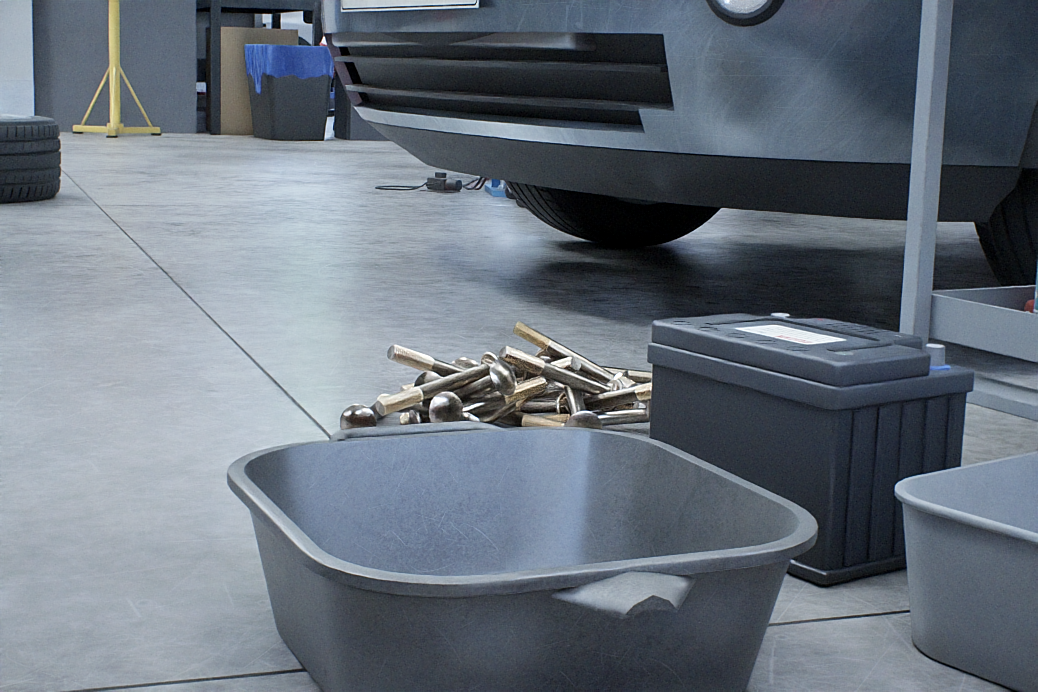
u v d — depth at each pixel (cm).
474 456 132.6
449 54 267.6
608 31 227.2
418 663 98.2
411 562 130.3
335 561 97.8
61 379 208.8
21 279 297.9
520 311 277.9
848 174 225.1
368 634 98.7
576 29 231.2
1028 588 109.7
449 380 180.0
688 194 242.8
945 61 161.1
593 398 187.8
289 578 110.0
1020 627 110.8
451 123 271.7
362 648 99.6
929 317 165.8
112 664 112.3
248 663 113.4
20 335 239.8
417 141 296.1
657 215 377.9
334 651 102.6
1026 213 235.5
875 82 216.2
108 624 120.1
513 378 178.7
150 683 109.3
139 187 507.4
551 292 302.2
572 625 99.8
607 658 101.8
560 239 393.9
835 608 128.9
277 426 186.2
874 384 132.9
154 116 847.8
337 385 210.5
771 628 123.8
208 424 186.1
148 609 123.7
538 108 252.7
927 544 116.2
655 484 129.7
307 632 108.5
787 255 375.0
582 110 244.3
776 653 118.5
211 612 123.5
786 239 410.6
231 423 187.0
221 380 211.4
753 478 139.7
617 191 254.7
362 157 694.7
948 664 116.7
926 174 162.3
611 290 307.4
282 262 333.9
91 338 239.2
